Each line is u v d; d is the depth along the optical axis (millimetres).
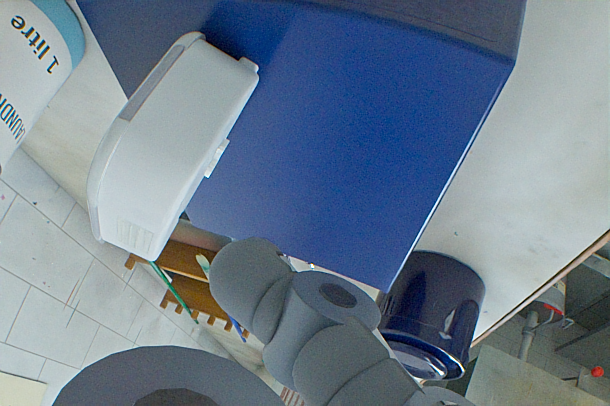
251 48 108
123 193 107
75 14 165
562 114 125
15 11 137
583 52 94
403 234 191
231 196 227
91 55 202
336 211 198
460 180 205
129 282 725
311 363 61
